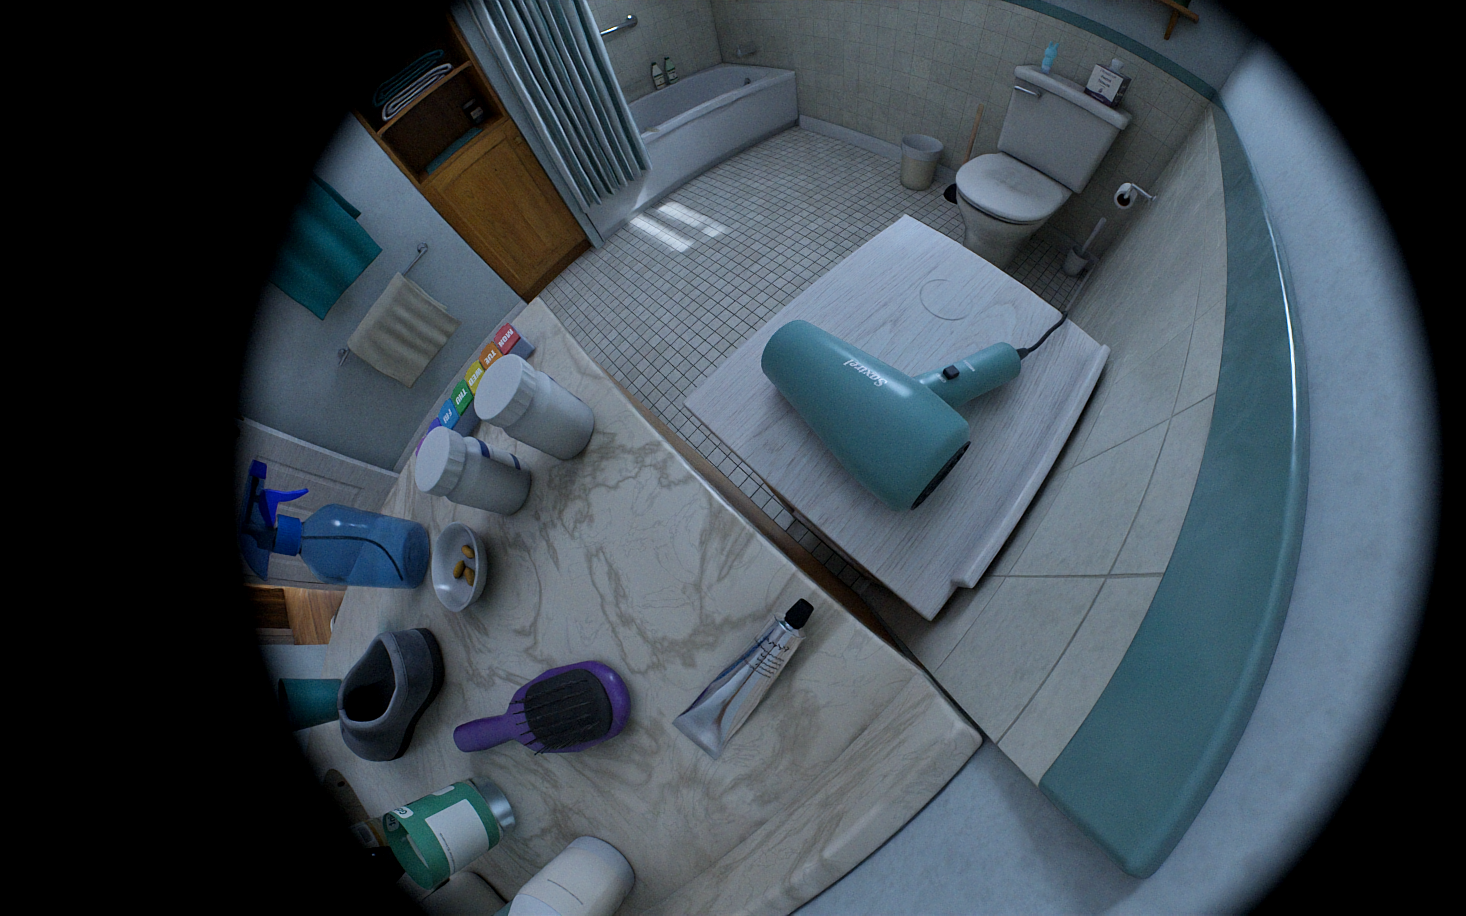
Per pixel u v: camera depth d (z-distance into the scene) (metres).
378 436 0.912
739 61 1.473
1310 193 0.072
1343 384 0.050
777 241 1.431
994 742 0.117
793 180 1.576
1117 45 0.531
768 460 0.318
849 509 0.307
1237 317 0.118
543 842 0.160
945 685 0.192
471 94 0.591
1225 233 0.170
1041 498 0.280
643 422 0.265
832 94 1.450
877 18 0.921
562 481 0.251
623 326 1.313
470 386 0.251
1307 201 0.075
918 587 0.289
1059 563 0.181
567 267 1.443
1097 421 0.266
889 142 1.570
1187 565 0.087
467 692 0.196
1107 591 0.126
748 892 0.113
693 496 0.249
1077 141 0.859
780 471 0.316
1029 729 0.106
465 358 1.188
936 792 0.121
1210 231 0.203
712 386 0.339
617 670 0.213
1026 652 0.149
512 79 0.537
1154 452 0.154
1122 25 0.457
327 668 0.169
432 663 0.186
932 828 0.106
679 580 0.232
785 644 0.202
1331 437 0.052
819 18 1.024
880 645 0.222
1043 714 0.106
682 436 1.177
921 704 0.172
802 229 1.453
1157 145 0.741
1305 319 0.075
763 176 1.594
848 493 0.310
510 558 0.232
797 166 1.620
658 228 1.488
